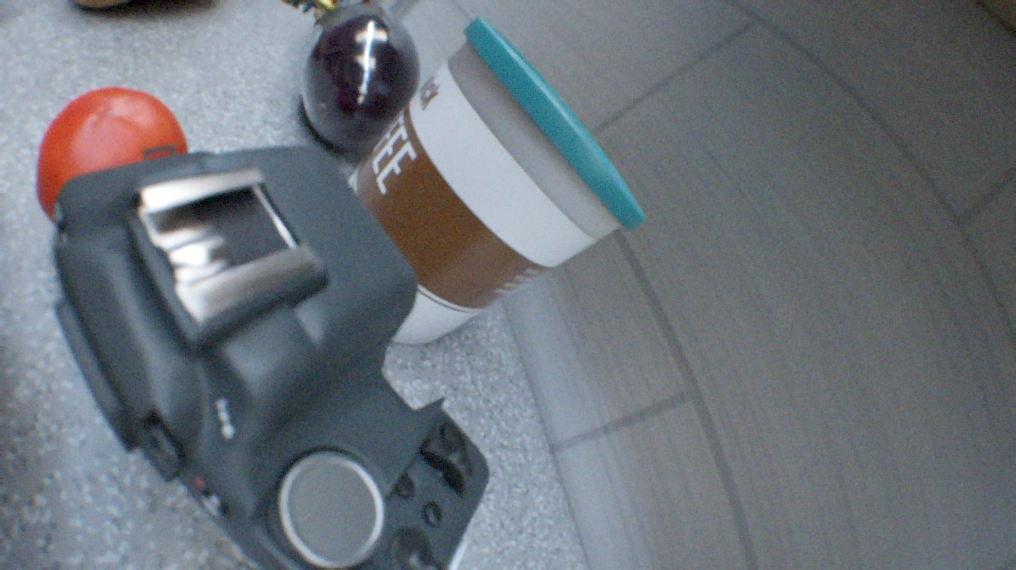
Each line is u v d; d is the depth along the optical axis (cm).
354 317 5.5
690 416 18.1
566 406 23.5
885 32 9.7
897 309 10.8
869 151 12.0
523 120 9.9
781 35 15.5
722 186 18.6
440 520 6.6
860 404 11.7
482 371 22.1
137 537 5.6
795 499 13.0
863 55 11.4
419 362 18.4
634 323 21.4
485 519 16.0
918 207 9.9
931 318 9.2
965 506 5.4
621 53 24.5
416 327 16.7
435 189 11.9
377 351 7.1
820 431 13.0
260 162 5.2
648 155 22.2
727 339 17.5
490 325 25.4
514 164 10.6
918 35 7.8
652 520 18.1
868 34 10.8
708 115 19.4
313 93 17.2
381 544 5.5
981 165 6.2
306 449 5.3
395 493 6.3
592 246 24.2
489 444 19.2
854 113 12.5
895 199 11.0
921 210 9.8
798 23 14.5
